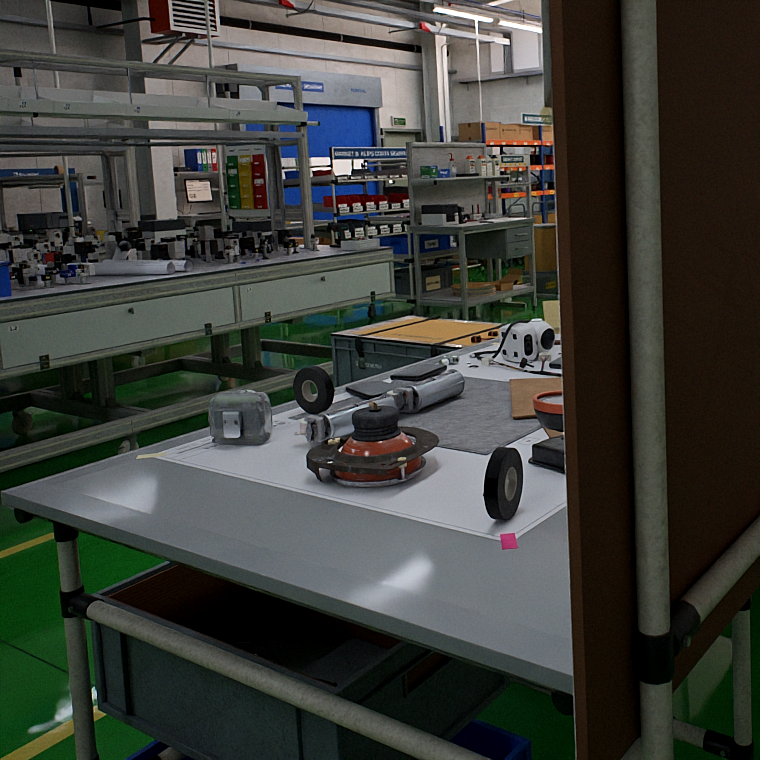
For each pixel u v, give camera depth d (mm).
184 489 1293
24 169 9944
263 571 1014
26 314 3790
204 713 1380
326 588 966
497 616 892
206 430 1593
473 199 8552
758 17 961
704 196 848
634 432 718
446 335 2950
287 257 5199
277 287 4924
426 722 1375
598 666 694
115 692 1515
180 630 1381
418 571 998
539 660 810
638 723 758
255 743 1317
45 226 9518
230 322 4667
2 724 2276
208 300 4549
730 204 907
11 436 4871
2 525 3598
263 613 1804
